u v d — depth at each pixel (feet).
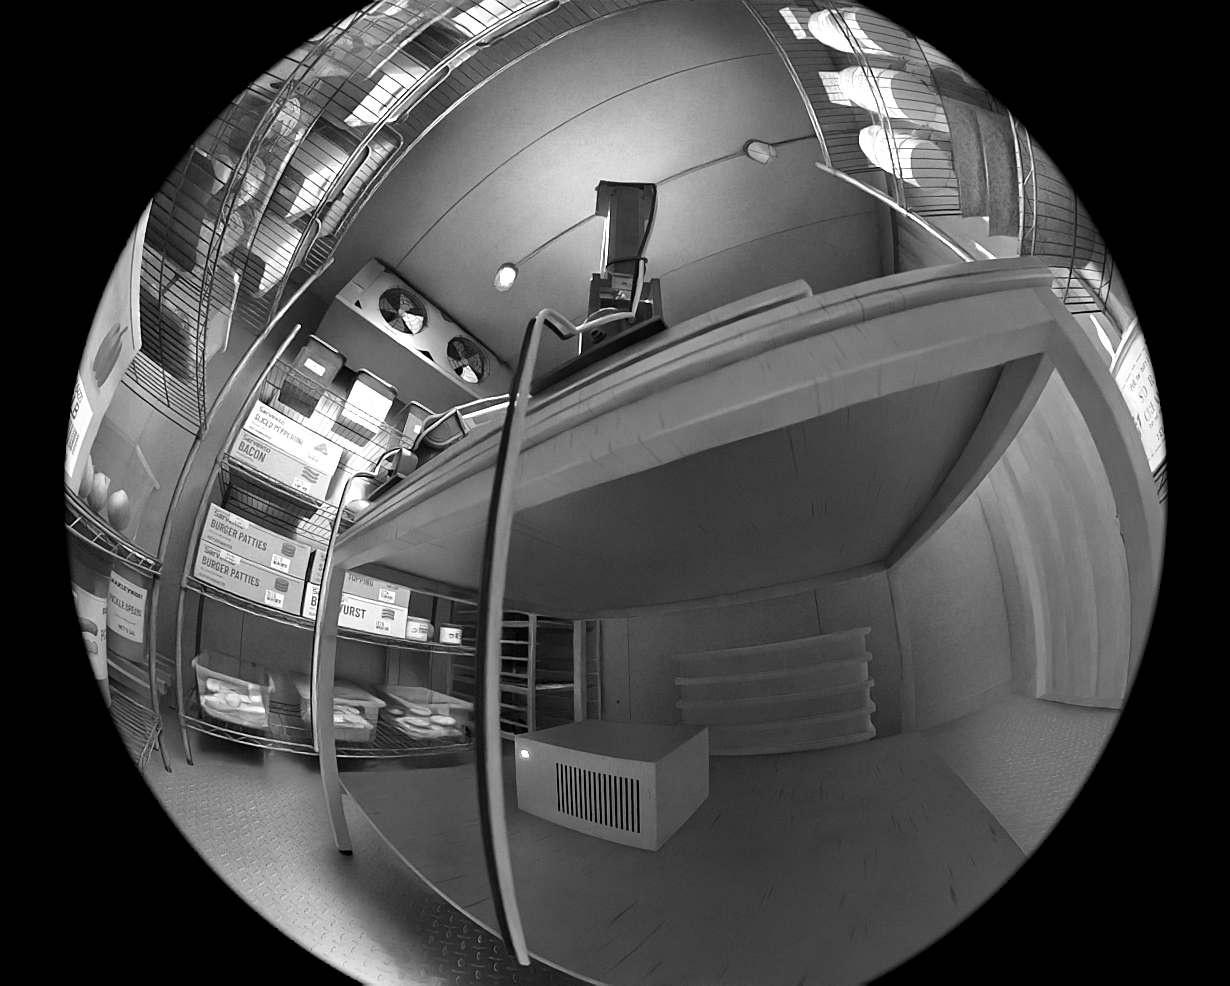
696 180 3.208
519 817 1.375
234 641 2.142
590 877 0.818
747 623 4.634
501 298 4.984
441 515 1.007
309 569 2.623
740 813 1.330
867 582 3.883
